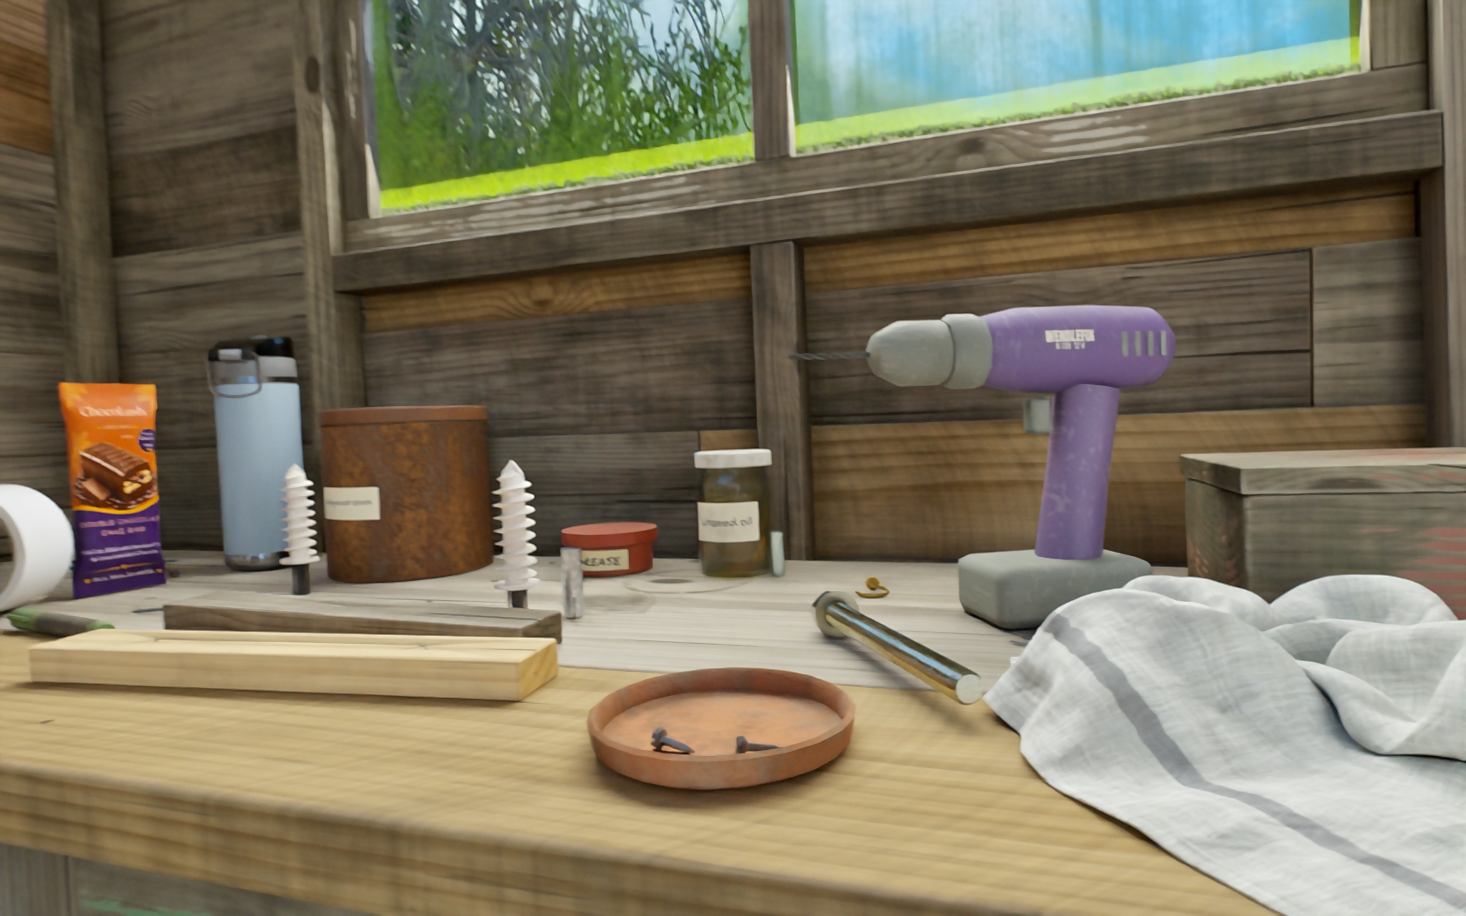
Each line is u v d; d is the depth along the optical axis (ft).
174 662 1.563
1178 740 1.034
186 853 1.107
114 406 2.617
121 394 2.652
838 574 2.461
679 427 3.059
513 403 3.277
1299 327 2.405
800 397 2.748
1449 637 1.073
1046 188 2.465
